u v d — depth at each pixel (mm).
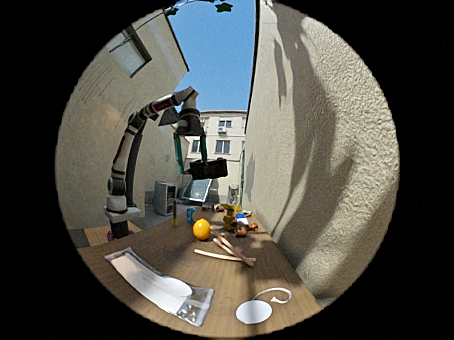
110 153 483
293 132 262
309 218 157
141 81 579
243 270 139
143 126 402
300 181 223
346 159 80
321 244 90
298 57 114
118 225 190
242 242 274
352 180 65
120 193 246
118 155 240
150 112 280
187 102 245
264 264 153
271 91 412
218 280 107
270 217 404
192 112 247
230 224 358
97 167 338
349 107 51
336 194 96
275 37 141
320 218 122
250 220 505
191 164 269
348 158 75
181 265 132
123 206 242
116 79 250
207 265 152
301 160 224
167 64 819
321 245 89
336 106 80
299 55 105
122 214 221
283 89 278
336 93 67
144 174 986
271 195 439
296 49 97
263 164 635
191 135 293
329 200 111
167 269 105
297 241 169
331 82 65
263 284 88
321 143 144
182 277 97
